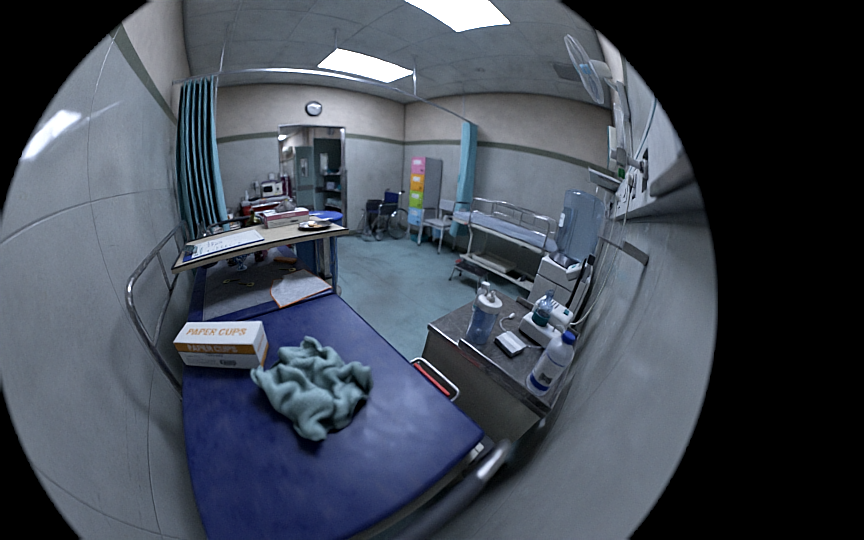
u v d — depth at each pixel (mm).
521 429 403
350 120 3126
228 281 891
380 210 3744
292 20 766
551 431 375
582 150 1272
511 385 416
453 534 297
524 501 198
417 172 3348
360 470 312
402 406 427
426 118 3148
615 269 495
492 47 843
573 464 154
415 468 310
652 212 123
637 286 213
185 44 565
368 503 259
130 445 259
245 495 249
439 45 1122
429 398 440
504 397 447
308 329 641
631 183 203
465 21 588
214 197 1494
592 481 81
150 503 195
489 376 473
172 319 907
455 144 2934
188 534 226
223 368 494
